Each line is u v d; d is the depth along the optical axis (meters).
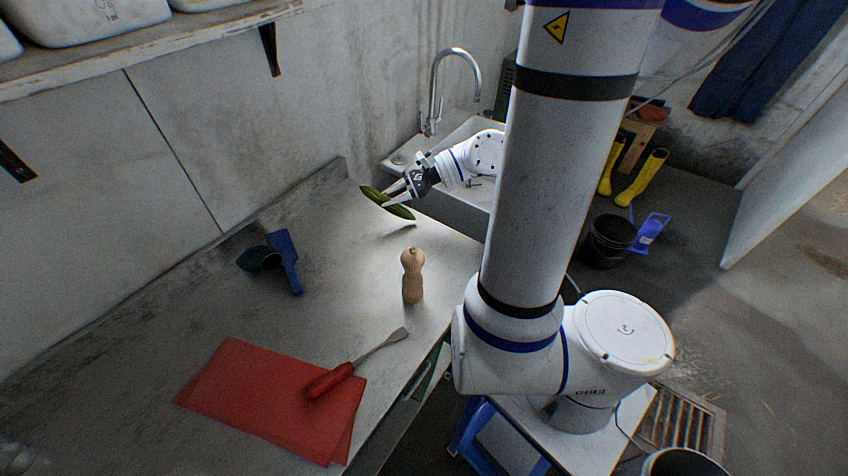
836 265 2.092
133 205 0.691
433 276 0.901
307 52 0.862
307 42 0.849
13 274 0.586
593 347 0.542
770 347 1.732
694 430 1.553
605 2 0.268
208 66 0.691
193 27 0.463
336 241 0.980
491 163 0.771
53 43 0.397
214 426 0.658
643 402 0.756
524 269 0.438
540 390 0.568
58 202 0.593
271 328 0.797
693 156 2.621
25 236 0.577
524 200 0.388
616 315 0.580
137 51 0.420
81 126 0.573
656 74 2.448
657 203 2.459
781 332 1.788
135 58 0.421
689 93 2.405
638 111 2.391
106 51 0.403
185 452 0.629
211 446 0.636
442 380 1.604
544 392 0.574
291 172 0.994
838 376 1.637
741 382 1.613
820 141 1.795
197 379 0.716
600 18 0.275
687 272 2.045
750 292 1.954
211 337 0.780
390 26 1.060
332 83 0.972
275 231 0.948
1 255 0.563
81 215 0.628
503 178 0.405
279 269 0.911
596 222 2.054
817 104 2.070
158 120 0.661
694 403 1.553
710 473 1.110
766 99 2.130
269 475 0.607
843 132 1.611
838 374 1.643
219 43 0.688
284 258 0.884
